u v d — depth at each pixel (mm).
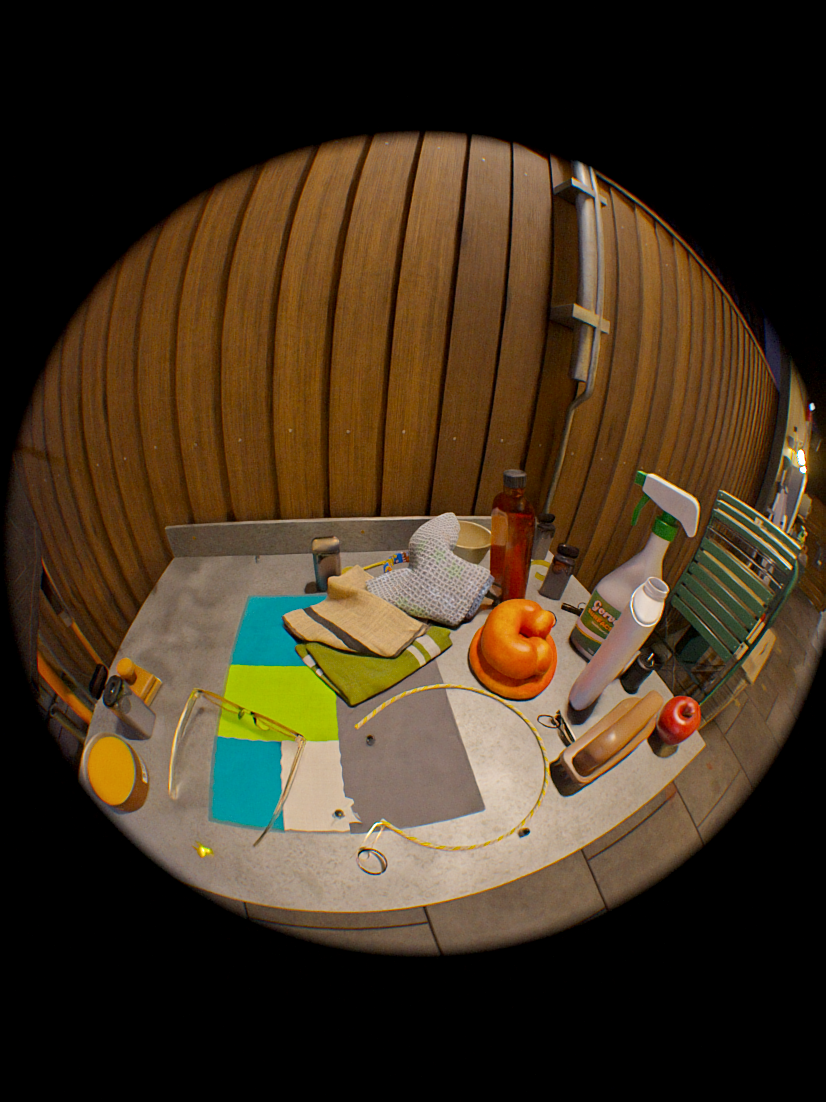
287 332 367
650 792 170
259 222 218
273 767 206
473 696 314
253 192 159
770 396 631
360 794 200
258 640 345
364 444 510
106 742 125
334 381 433
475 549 475
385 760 236
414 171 204
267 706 266
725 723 805
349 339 400
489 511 642
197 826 118
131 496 417
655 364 511
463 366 464
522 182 220
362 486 552
